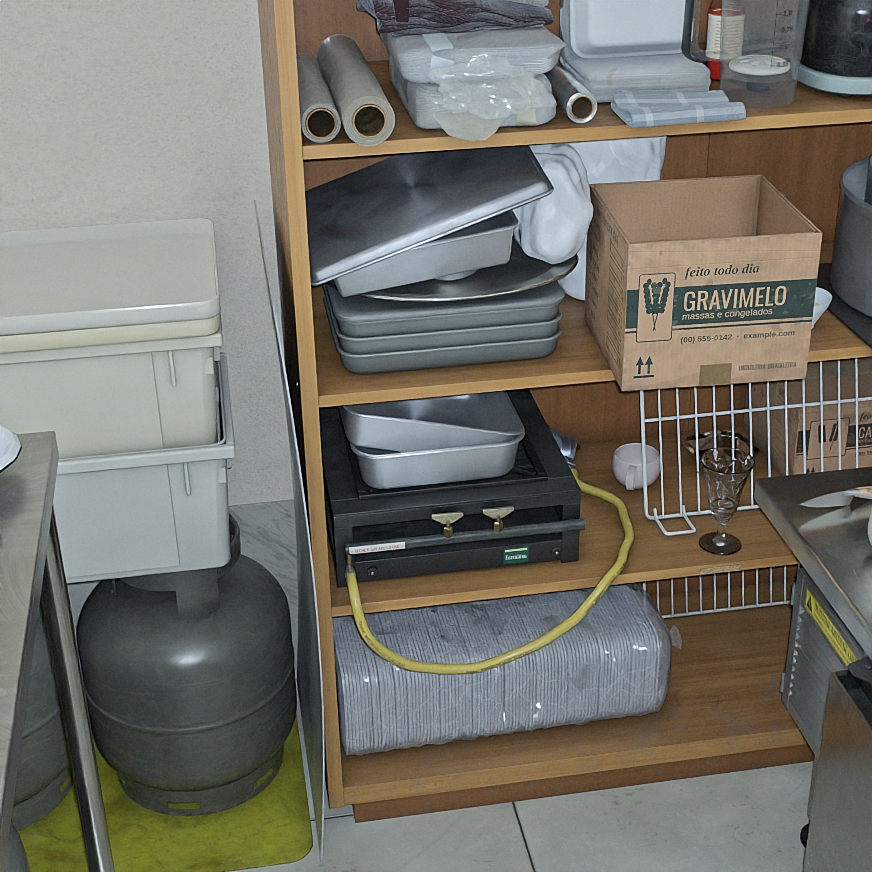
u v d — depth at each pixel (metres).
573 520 2.336
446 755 2.534
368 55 2.347
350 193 2.208
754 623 2.869
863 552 2.022
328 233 2.124
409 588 2.331
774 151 2.550
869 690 1.856
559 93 2.031
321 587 2.262
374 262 2.042
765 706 2.640
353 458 2.417
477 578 2.353
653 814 2.550
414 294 2.129
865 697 1.865
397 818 2.552
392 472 2.287
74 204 2.392
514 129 1.986
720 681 2.707
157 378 2.180
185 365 2.176
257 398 2.616
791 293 2.064
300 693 2.808
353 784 2.472
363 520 2.284
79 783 2.091
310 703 2.578
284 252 2.183
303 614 2.652
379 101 1.901
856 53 2.055
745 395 2.777
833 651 2.172
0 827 1.236
